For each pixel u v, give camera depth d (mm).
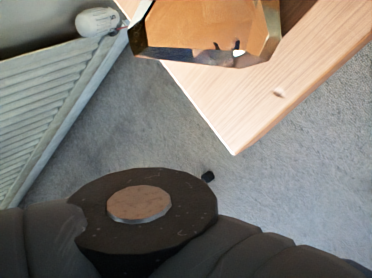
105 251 68
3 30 1010
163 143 1426
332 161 1137
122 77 1438
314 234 1227
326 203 1181
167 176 82
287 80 228
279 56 226
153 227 72
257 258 66
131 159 1525
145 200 77
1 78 1013
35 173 1797
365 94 1045
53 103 1278
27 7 997
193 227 71
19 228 73
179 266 68
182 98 1334
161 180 81
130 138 1499
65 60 1129
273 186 1253
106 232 71
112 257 68
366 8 198
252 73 237
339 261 68
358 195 1127
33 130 1341
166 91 1358
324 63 215
